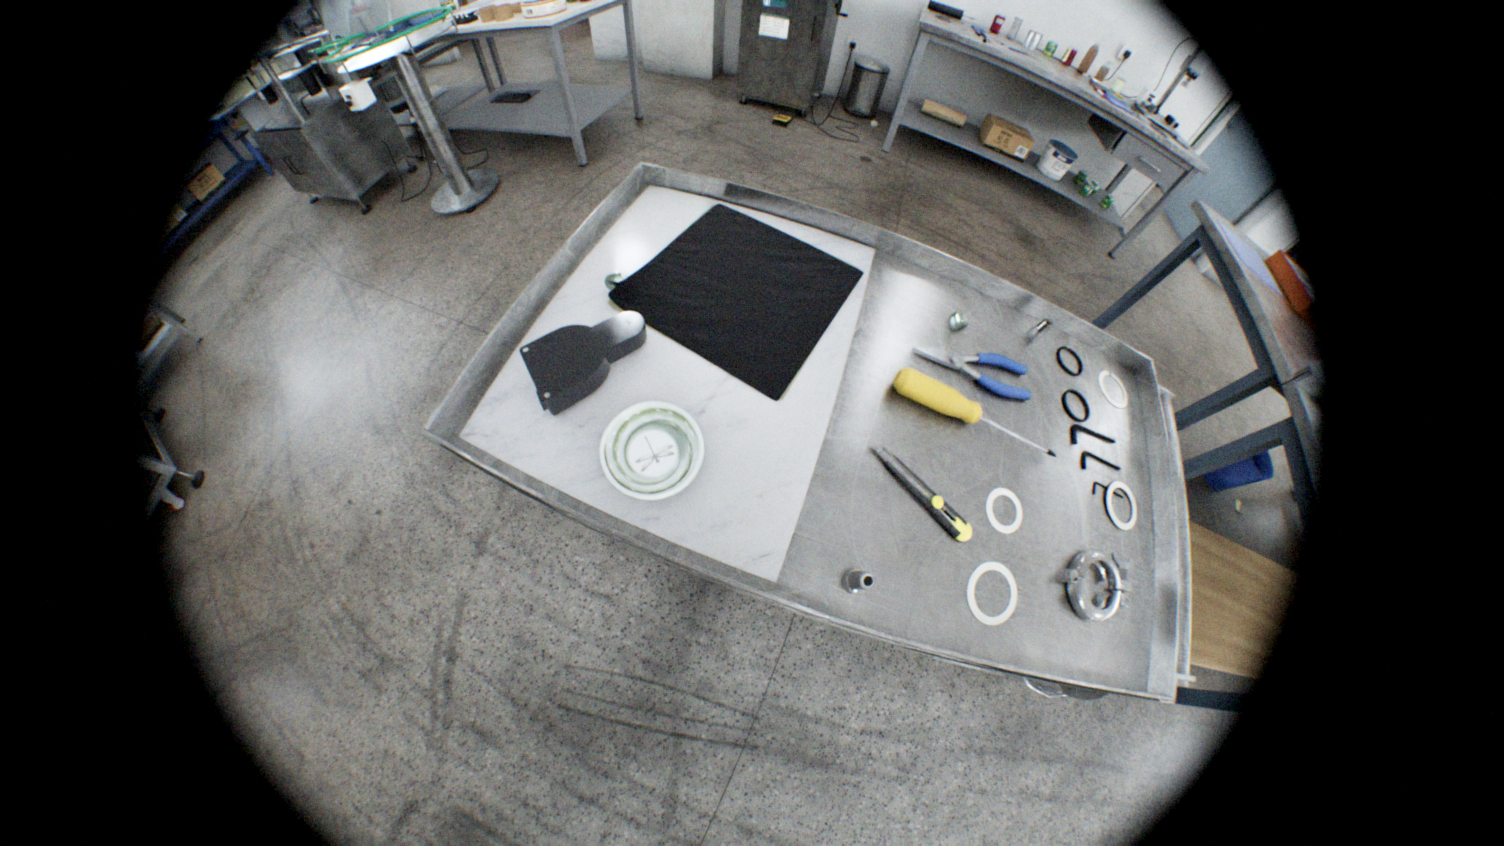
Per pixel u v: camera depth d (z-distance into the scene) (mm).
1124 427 414
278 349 1291
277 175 2058
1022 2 1374
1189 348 1597
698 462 345
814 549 341
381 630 884
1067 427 408
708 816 756
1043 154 1838
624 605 996
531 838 684
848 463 378
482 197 1668
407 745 749
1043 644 300
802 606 288
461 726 801
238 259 1589
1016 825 708
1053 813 711
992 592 325
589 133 2015
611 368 409
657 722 865
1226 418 1395
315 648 820
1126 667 282
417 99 1184
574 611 978
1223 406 634
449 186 1720
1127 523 353
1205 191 1896
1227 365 1584
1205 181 1888
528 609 969
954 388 422
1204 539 884
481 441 366
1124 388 441
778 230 513
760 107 2231
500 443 367
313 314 1383
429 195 1760
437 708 813
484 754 776
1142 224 1591
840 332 444
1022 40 1554
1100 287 1713
